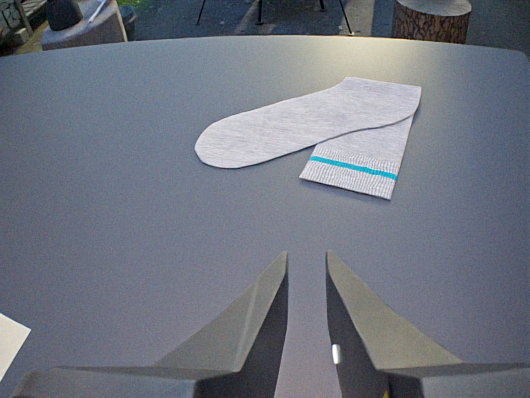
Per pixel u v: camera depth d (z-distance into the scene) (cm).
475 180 33.2
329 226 31.3
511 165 34.1
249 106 42.5
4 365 24.9
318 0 264.5
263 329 8.7
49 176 38.1
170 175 36.5
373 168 34.7
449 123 38.5
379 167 34.8
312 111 40.7
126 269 30.1
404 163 35.2
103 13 175.4
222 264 29.8
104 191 35.9
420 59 47.0
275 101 42.8
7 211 35.3
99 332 26.6
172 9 276.2
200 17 260.0
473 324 24.8
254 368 8.1
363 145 36.8
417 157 35.6
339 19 241.2
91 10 181.2
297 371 24.1
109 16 175.0
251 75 46.7
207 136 39.4
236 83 45.8
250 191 34.4
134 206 34.3
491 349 23.5
